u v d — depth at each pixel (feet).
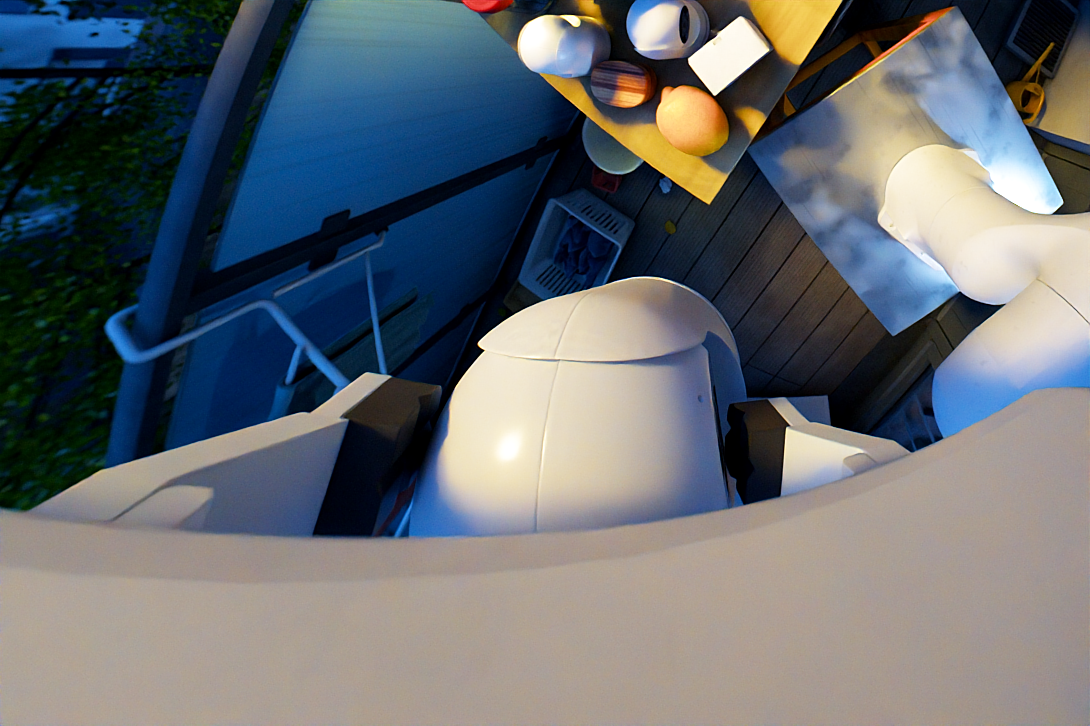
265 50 0.566
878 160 1.663
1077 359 0.468
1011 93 4.333
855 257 1.590
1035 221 0.865
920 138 1.698
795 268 3.955
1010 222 0.923
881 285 1.583
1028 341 0.545
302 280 0.775
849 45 3.914
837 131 1.659
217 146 0.463
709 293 3.782
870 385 3.800
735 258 3.890
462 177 2.018
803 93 4.241
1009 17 4.651
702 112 1.243
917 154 1.642
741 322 3.769
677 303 0.281
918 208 1.346
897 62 1.729
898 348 3.926
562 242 3.354
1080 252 0.666
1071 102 3.903
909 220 1.378
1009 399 0.466
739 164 4.054
